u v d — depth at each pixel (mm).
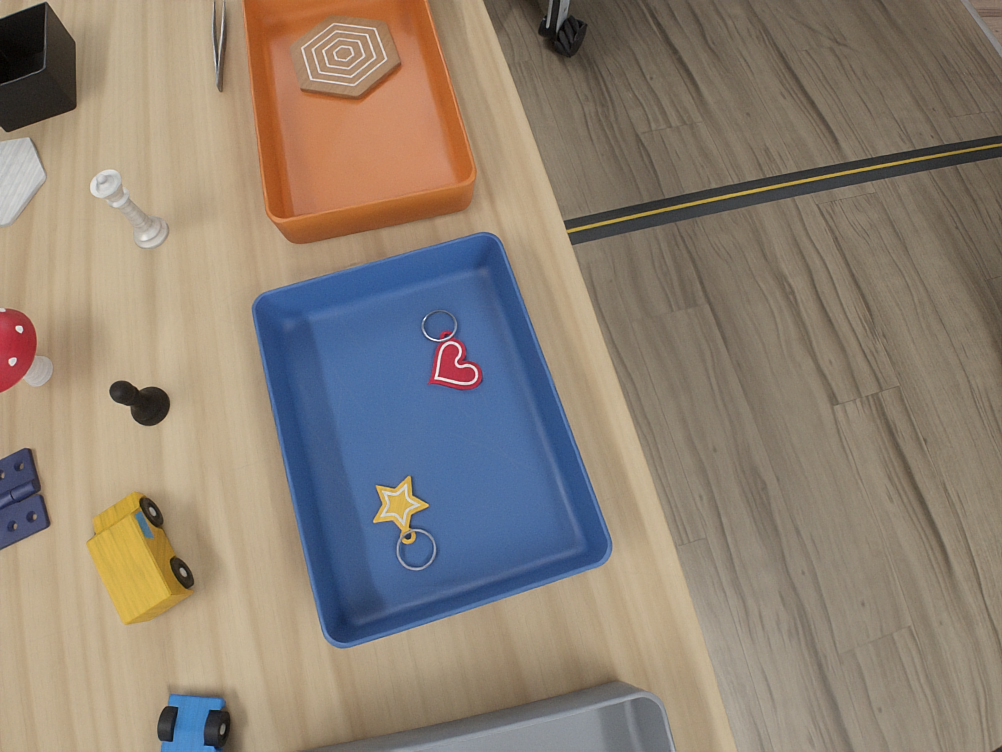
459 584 346
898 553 1201
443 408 379
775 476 1256
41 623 339
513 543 353
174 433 377
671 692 329
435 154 439
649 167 1498
